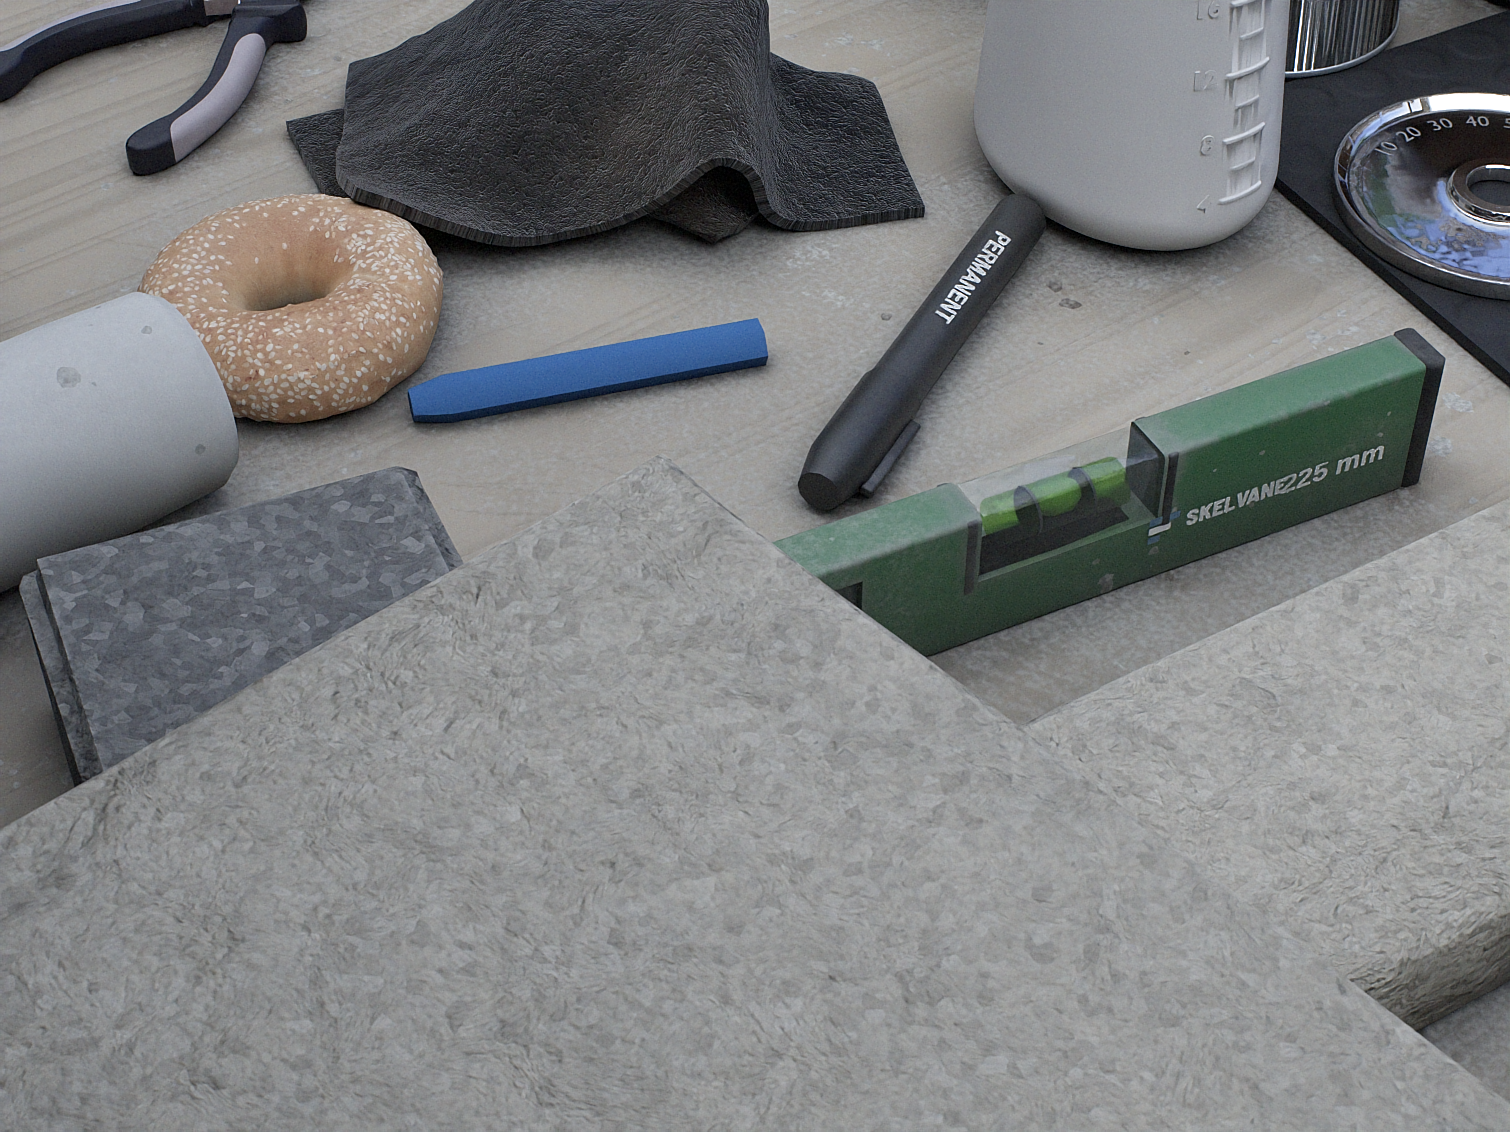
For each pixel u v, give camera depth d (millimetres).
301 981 473
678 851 495
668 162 786
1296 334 773
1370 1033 464
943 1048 463
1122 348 768
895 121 851
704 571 549
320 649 533
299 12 877
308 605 621
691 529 558
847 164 825
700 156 776
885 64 875
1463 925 573
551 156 801
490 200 797
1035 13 763
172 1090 456
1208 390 755
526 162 801
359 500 648
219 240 761
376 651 532
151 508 691
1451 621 639
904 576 654
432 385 741
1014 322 777
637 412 748
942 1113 453
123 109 857
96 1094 456
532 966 476
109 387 674
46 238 807
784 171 816
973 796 505
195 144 836
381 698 523
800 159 822
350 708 521
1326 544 709
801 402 751
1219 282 791
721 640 534
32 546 671
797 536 649
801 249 802
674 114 791
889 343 770
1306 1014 467
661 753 512
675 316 779
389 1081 458
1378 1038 464
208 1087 457
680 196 797
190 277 749
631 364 749
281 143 843
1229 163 773
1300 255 800
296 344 731
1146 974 474
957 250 802
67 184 827
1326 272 794
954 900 486
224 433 692
